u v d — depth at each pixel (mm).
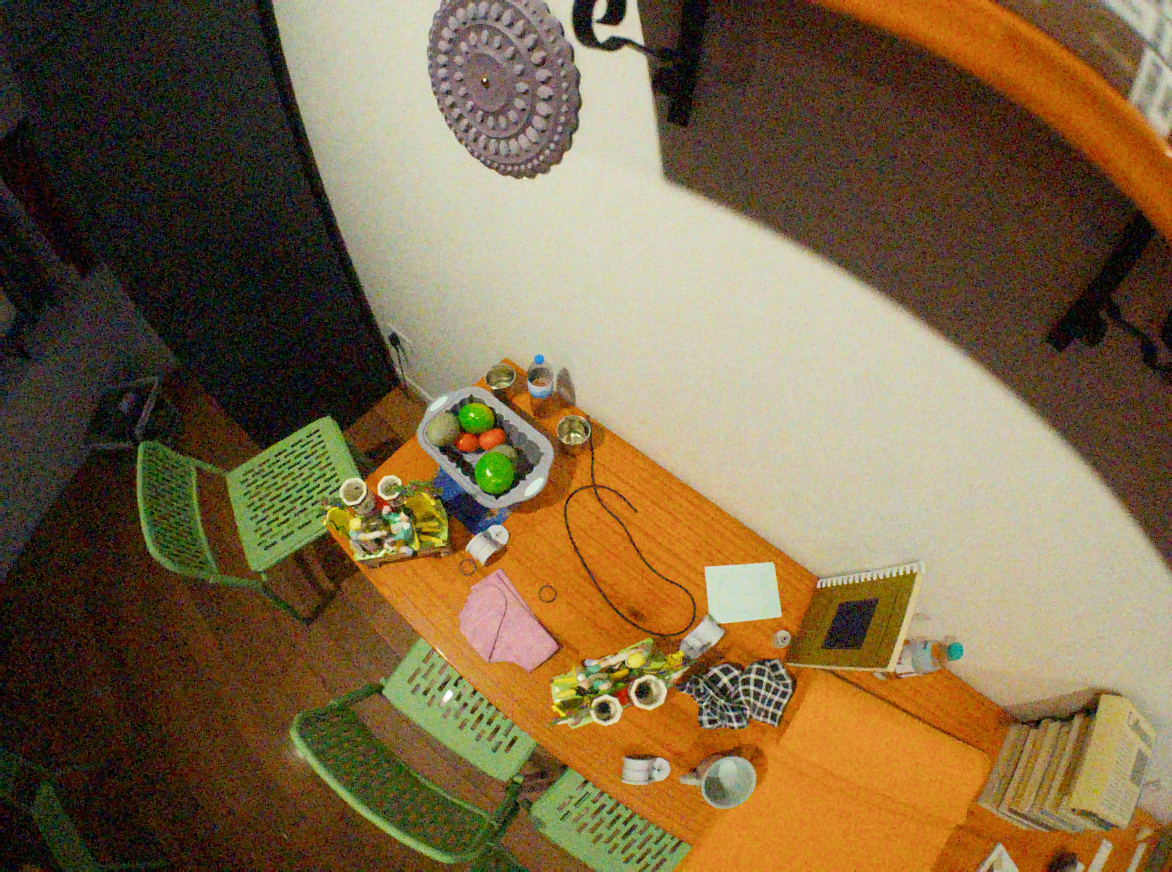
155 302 827
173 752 936
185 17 457
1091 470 271
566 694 574
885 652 489
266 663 1226
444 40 475
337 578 1434
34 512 1265
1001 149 207
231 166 816
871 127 278
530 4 371
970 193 251
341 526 689
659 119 409
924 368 388
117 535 1387
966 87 196
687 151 418
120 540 1377
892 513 543
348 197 1046
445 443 807
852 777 519
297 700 1173
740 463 720
